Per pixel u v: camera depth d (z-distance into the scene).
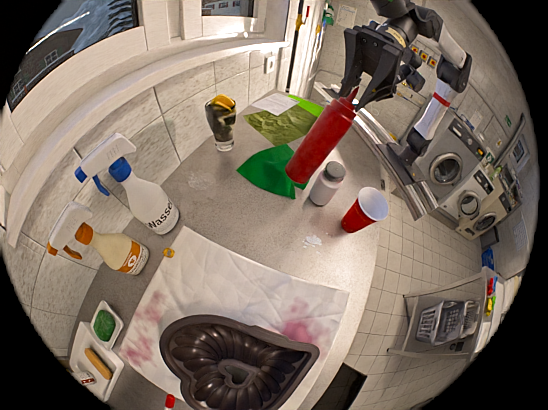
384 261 1.117
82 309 0.131
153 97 0.261
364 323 0.799
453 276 0.873
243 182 0.417
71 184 0.145
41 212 0.078
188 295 0.244
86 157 0.118
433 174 1.125
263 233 0.341
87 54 0.108
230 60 0.415
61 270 0.108
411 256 1.125
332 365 0.164
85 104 0.157
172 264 0.276
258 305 0.250
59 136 0.099
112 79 0.213
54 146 0.086
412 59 0.292
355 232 0.353
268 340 0.167
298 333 0.217
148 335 0.169
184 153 0.440
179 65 0.250
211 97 0.435
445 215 1.266
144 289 0.230
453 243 1.158
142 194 0.223
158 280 0.249
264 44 0.473
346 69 0.187
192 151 0.471
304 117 0.640
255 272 0.289
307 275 0.291
